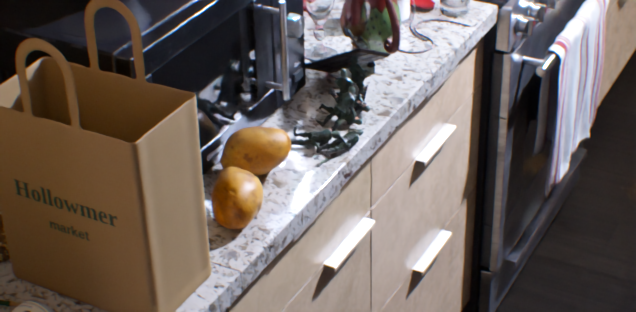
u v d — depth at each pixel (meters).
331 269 2.075
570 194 3.499
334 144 1.979
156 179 1.506
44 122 1.504
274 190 1.886
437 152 2.436
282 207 1.844
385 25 2.155
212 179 1.919
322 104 2.083
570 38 2.688
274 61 2.031
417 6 2.452
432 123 2.368
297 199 1.862
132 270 1.558
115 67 1.671
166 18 1.759
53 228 1.599
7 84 1.597
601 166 3.630
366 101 2.132
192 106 1.542
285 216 1.822
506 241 2.850
